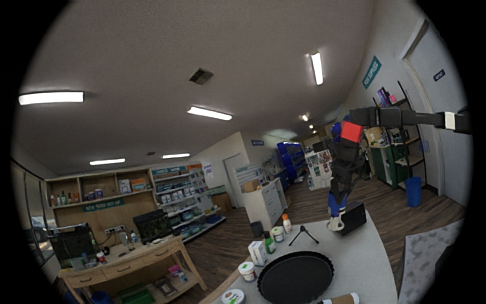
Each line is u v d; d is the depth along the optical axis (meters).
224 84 1.966
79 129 1.165
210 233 3.051
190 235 2.743
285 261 0.440
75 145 1.372
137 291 0.707
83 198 0.748
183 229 2.677
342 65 1.919
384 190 1.633
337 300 0.131
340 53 1.546
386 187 1.667
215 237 2.740
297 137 11.482
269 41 1.273
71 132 1.057
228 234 2.763
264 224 2.440
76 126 1.064
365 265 0.210
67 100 0.588
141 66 1.023
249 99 2.698
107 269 0.454
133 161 3.859
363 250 0.278
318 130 11.175
